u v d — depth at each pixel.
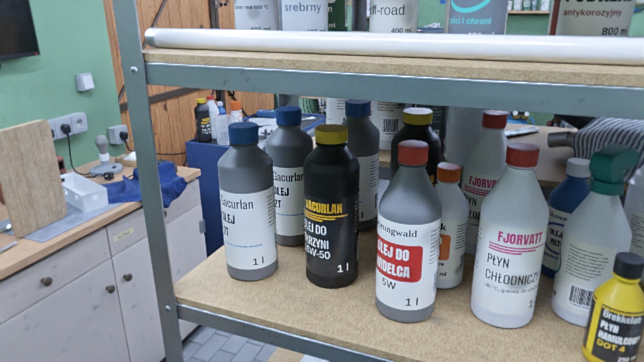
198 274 0.813
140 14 2.882
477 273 0.679
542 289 0.762
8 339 1.601
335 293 0.757
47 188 1.802
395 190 0.640
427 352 0.631
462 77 0.486
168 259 0.724
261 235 0.765
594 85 0.445
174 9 3.139
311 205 0.729
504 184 0.630
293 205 0.867
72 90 2.382
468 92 0.487
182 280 0.796
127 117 2.892
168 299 0.753
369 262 0.844
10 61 2.085
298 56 0.572
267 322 0.698
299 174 0.850
